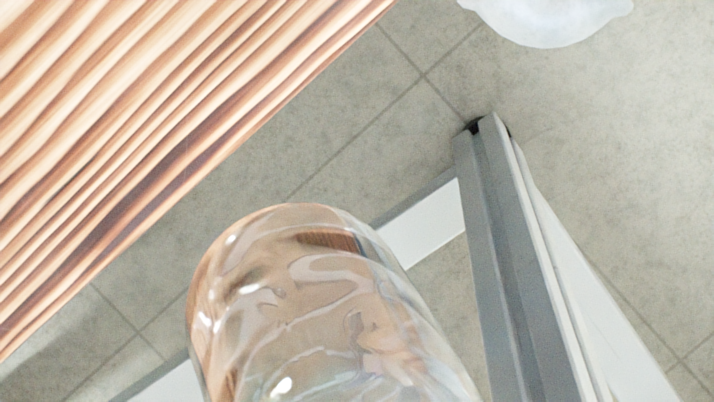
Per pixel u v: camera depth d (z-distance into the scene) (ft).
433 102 4.237
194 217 4.320
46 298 1.295
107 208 1.277
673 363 4.372
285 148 4.274
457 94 4.231
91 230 1.282
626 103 4.224
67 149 1.268
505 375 2.367
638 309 4.343
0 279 1.292
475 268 2.970
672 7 4.168
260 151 4.277
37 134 1.266
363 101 4.241
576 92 4.222
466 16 4.187
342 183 4.290
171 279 4.359
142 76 1.254
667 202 4.278
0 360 1.310
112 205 1.277
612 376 3.903
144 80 1.255
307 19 1.241
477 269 2.955
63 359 4.415
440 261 4.328
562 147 4.254
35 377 4.429
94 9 1.244
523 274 2.748
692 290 4.327
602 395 2.316
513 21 1.566
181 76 1.253
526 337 2.535
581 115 4.234
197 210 4.316
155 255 4.346
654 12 4.172
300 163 4.281
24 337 1.305
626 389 3.909
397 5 4.185
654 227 4.293
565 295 2.797
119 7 1.243
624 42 4.190
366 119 4.251
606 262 4.317
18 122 1.265
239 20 1.243
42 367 4.422
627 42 4.190
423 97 4.235
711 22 4.174
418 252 3.850
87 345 4.405
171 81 1.254
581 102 4.227
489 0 1.562
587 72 4.210
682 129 4.235
